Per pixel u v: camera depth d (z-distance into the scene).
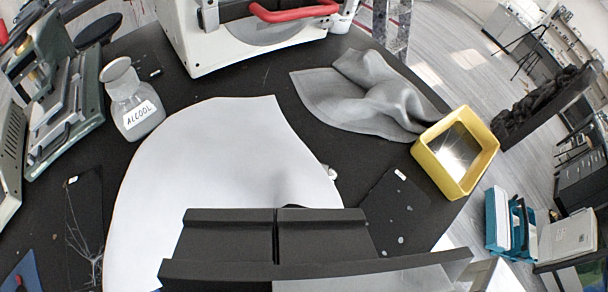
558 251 1.021
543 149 1.957
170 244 0.144
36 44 0.081
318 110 0.292
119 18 0.654
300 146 0.223
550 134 2.260
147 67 0.264
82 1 0.343
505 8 2.532
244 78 0.295
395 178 0.277
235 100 0.264
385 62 0.373
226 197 0.159
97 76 0.213
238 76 0.295
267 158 0.166
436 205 0.282
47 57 0.147
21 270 0.105
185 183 0.157
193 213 0.055
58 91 0.152
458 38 2.511
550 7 1.819
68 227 0.159
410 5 1.106
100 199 0.184
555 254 1.031
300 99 0.300
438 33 2.338
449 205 0.288
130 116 0.192
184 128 0.178
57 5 0.281
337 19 0.364
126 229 0.134
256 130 0.218
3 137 0.096
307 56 0.344
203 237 0.052
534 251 1.125
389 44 1.267
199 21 0.169
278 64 0.321
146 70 0.261
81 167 0.189
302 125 0.283
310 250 0.054
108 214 0.183
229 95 0.278
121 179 0.202
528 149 1.803
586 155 1.353
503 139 1.554
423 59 1.857
